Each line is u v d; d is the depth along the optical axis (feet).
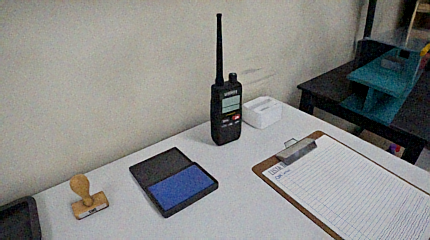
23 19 0.929
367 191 1.219
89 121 1.367
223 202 1.257
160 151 1.652
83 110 1.317
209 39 1.698
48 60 1.085
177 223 1.141
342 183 1.299
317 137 1.726
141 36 1.372
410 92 2.367
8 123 1.050
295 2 2.148
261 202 1.245
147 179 1.402
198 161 1.556
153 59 1.486
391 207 1.094
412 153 1.731
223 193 1.313
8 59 0.950
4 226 1.028
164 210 1.164
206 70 1.796
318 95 2.335
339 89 2.414
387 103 2.121
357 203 1.155
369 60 2.433
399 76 2.012
